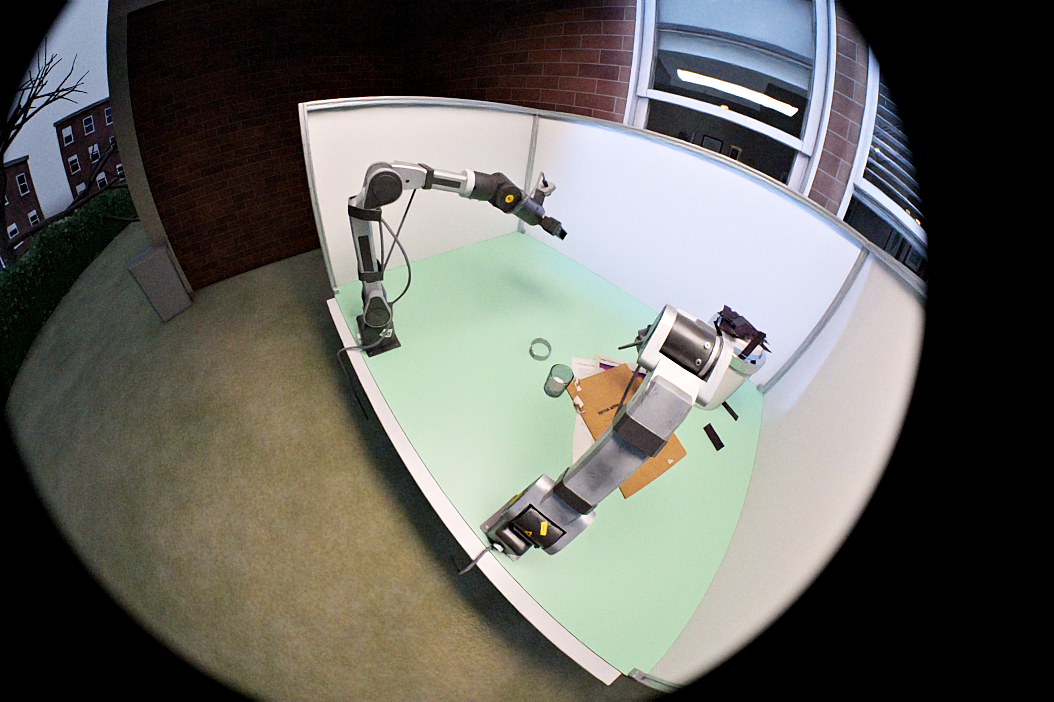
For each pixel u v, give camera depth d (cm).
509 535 25.0
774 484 17.1
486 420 49.2
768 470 21.6
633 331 70.4
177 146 120.1
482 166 93.4
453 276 91.3
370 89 197.0
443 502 35.3
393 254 90.7
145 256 117.1
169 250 141.6
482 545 28.8
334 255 77.5
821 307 26.7
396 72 200.6
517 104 130.7
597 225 89.9
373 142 66.9
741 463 29.7
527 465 40.9
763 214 39.7
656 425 17.3
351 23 151.8
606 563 22.9
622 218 80.4
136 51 56.7
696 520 23.9
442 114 73.7
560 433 46.1
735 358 36.3
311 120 54.1
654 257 74.0
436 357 62.6
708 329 20.5
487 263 99.2
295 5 117.3
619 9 63.8
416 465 40.9
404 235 89.5
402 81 208.9
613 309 79.0
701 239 58.4
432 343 66.3
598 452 20.5
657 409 17.5
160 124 101.9
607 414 48.2
